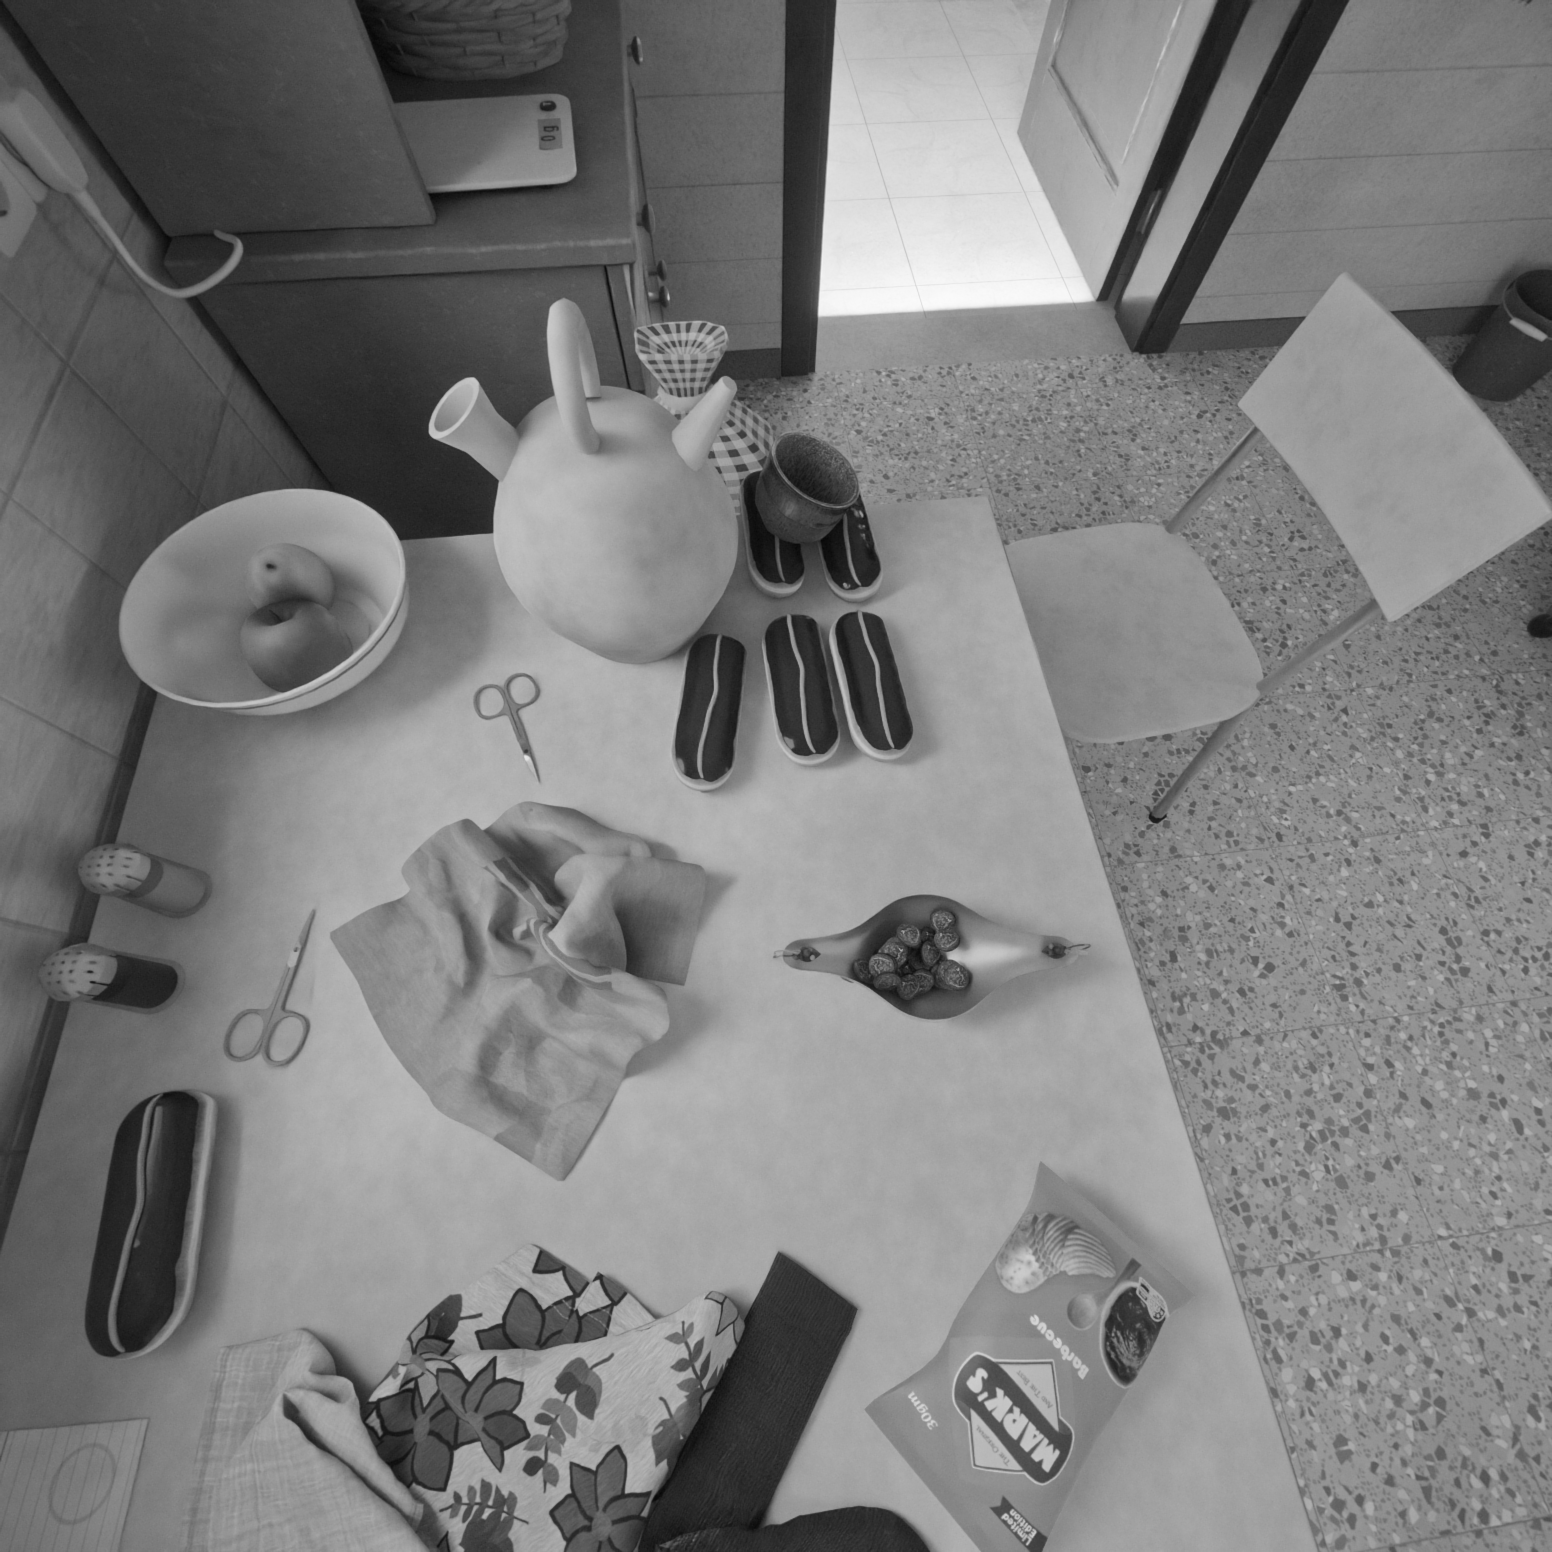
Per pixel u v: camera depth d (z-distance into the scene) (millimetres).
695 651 616
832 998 535
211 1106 478
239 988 529
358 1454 397
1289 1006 1278
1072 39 2078
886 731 586
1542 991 1299
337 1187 477
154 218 714
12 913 509
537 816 550
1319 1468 1015
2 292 549
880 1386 440
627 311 803
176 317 731
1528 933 1343
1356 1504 1000
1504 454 710
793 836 587
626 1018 509
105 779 595
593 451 477
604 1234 470
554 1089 499
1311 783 1463
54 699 557
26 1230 464
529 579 527
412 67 829
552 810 558
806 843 585
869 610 683
